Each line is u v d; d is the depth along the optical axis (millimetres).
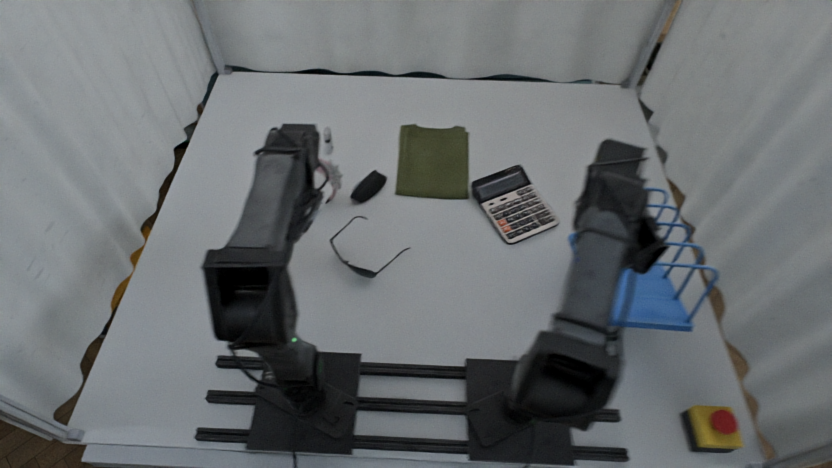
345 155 1321
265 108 1430
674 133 1292
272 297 552
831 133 803
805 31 864
